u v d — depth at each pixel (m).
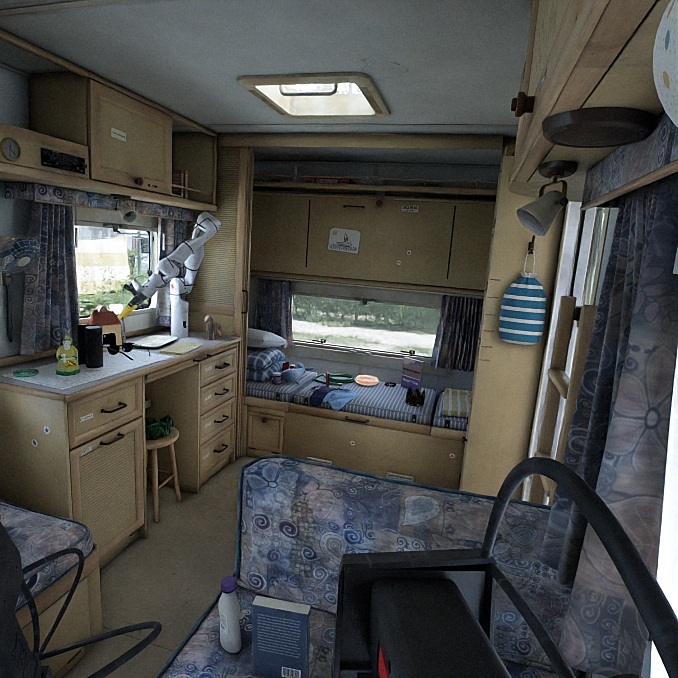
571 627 0.670
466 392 3.027
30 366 1.866
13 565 0.384
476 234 2.891
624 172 0.604
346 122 2.222
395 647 0.211
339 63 1.515
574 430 0.844
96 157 1.806
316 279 3.262
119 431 1.859
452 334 3.116
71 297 2.019
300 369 3.158
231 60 1.549
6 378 1.695
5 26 1.372
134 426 1.944
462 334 3.093
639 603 0.089
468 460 2.264
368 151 2.838
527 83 0.912
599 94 0.457
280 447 2.918
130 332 2.529
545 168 0.788
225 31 1.334
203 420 2.500
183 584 1.836
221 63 1.581
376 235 3.060
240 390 2.879
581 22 0.340
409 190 2.894
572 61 0.392
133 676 1.424
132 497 1.995
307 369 3.212
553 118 0.532
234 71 1.649
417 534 1.063
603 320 0.790
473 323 3.103
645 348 0.599
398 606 0.241
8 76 1.721
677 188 0.570
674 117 0.224
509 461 2.211
